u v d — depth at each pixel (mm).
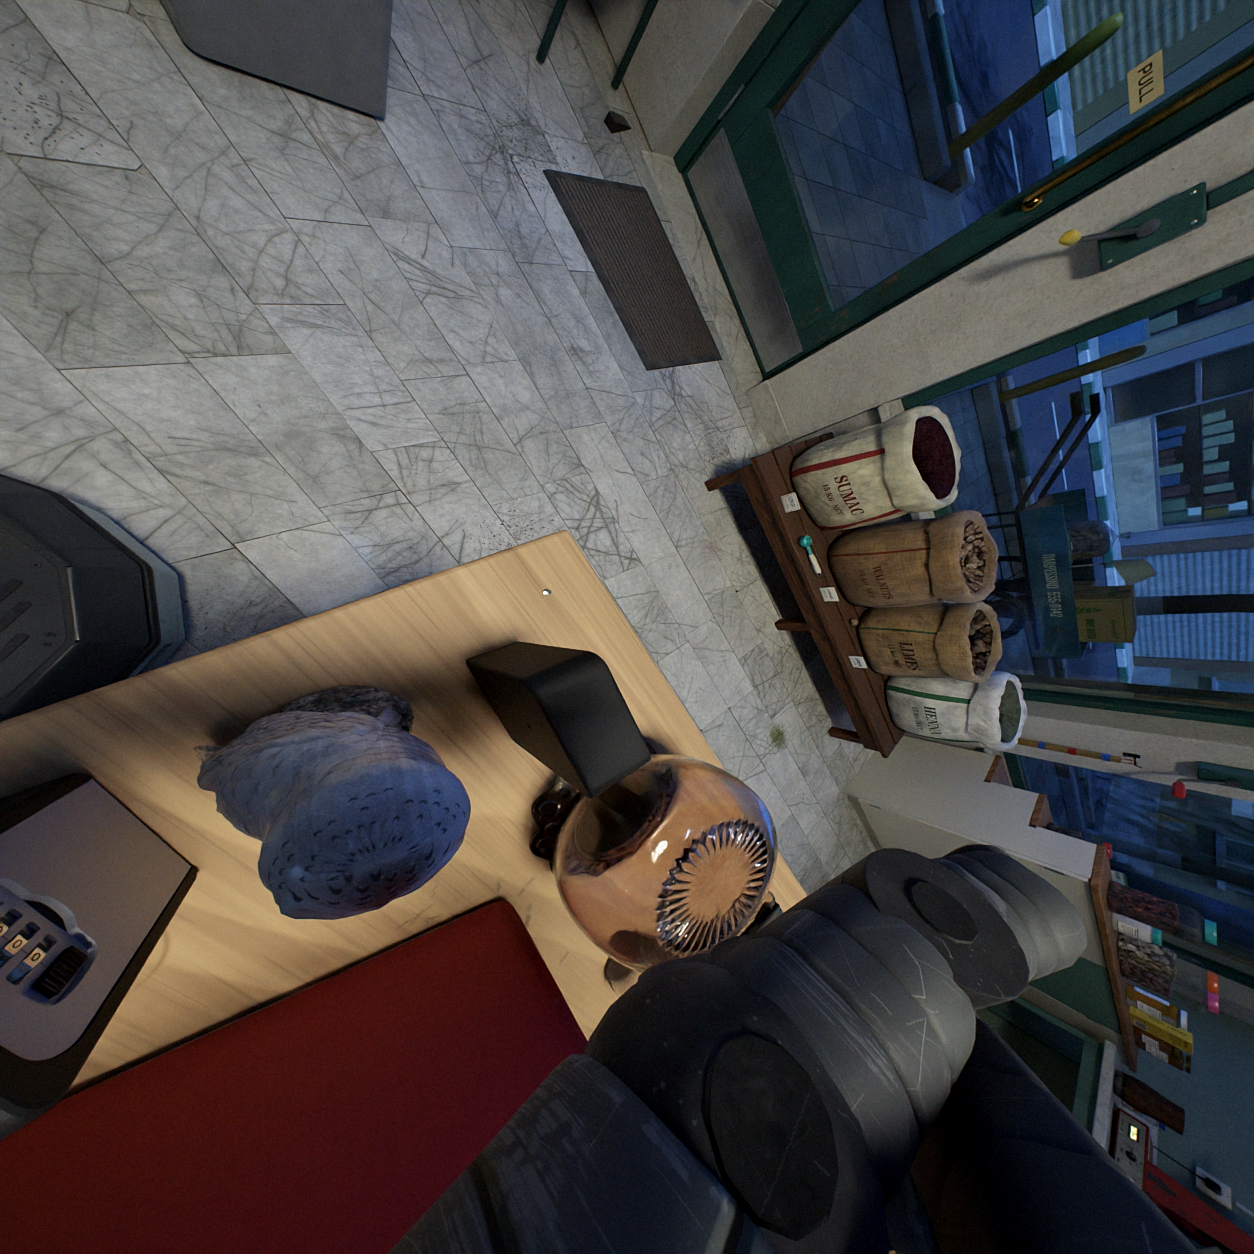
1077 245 947
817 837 1925
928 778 1972
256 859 208
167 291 739
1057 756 1781
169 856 186
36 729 170
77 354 679
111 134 704
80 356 681
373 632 238
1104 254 905
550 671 180
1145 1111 1648
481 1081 167
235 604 786
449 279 1017
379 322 929
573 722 179
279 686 214
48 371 662
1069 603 2071
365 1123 155
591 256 1249
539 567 298
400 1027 191
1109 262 906
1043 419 4744
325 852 97
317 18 748
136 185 719
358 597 899
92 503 686
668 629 1413
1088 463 6521
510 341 1104
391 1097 163
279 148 832
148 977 186
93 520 572
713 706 1535
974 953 53
